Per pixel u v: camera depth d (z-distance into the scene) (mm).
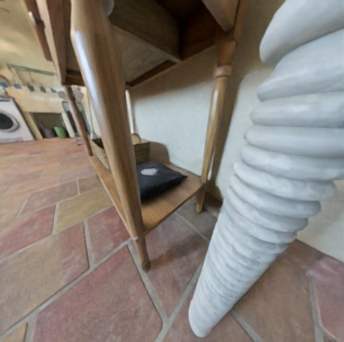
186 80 437
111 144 139
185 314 258
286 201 53
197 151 499
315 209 51
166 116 587
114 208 574
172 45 337
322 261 281
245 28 273
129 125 147
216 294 117
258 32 259
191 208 567
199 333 207
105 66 106
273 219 58
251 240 70
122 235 439
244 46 284
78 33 94
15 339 230
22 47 2301
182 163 600
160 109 608
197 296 167
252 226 67
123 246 401
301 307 264
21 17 2195
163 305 271
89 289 299
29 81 2487
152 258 365
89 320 252
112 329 241
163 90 548
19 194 689
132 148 161
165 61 426
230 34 243
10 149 1751
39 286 305
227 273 97
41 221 504
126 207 194
